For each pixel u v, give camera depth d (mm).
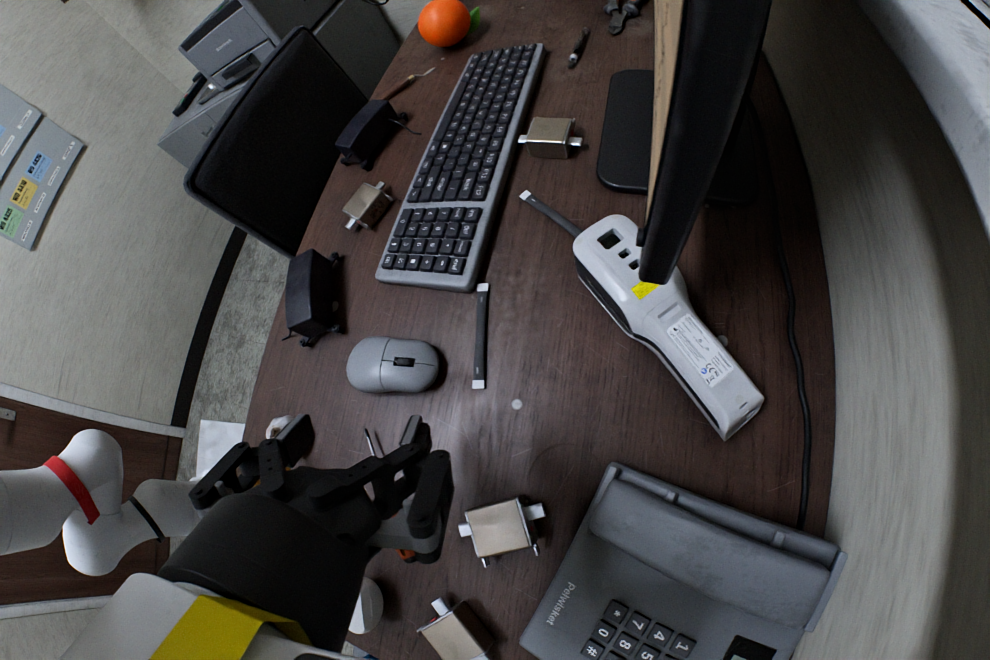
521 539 276
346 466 375
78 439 322
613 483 253
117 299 1138
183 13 825
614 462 290
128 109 1006
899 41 91
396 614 303
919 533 115
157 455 1326
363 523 139
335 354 430
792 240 316
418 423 228
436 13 518
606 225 324
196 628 52
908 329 169
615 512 239
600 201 395
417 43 653
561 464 316
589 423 322
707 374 263
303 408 418
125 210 1122
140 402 1258
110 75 858
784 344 289
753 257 324
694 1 71
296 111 596
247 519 102
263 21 607
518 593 284
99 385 1048
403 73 617
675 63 106
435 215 429
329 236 506
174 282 1433
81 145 827
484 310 384
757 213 337
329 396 412
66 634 534
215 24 591
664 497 252
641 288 292
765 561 167
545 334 363
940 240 133
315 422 406
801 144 347
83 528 280
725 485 268
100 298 1052
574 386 337
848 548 186
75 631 579
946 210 124
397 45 1045
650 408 311
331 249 495
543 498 310
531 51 492
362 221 462
